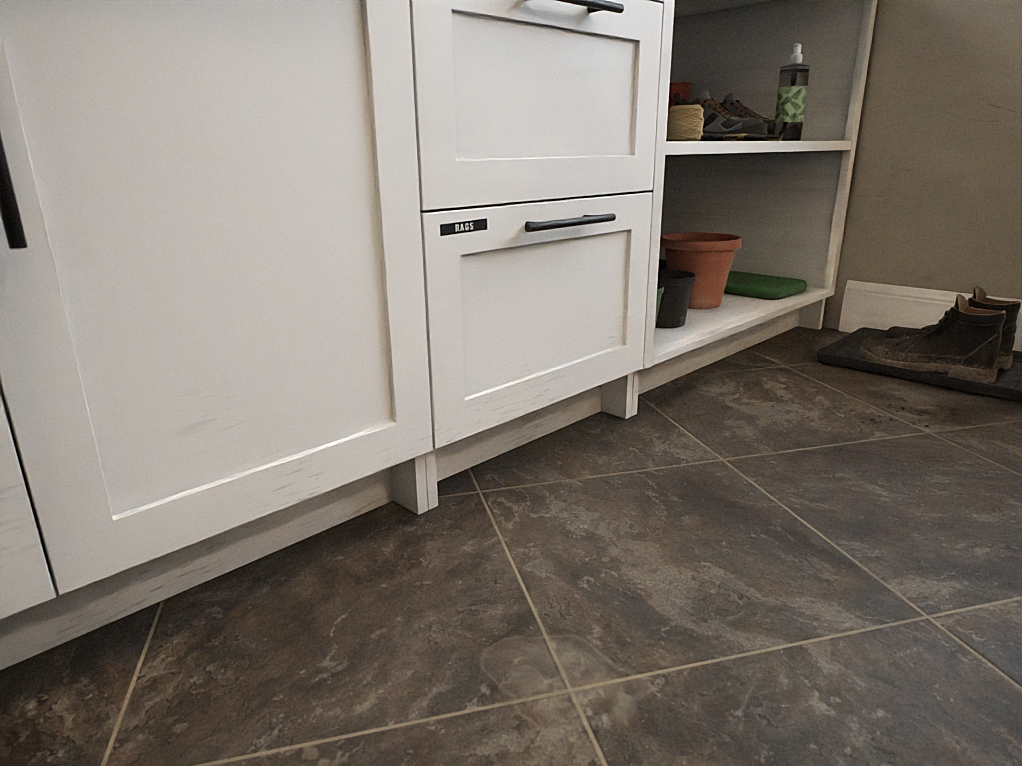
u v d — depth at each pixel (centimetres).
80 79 55.7
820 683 64.6
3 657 67.9
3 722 61.7
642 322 121.5
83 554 63.4
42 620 69.7
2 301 54.7
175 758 57.7
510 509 96.9
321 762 57.1
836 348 168.1
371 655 69.2
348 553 86.9
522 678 65.8
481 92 85.3
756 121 163.9
